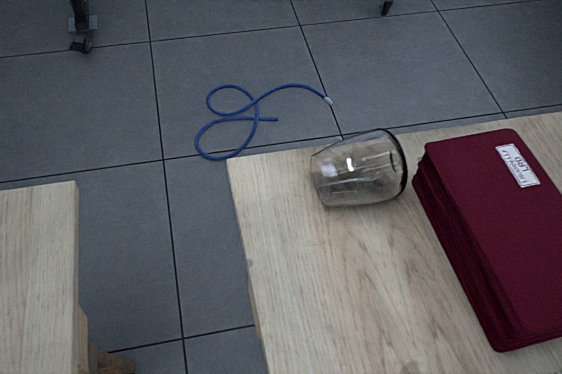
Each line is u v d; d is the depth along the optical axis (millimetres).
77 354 568
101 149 1695
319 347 561
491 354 562
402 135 745
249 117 1778
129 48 1991
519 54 2041
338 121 1800
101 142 1712
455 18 2165
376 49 2032
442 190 615
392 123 1802
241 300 1402
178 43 2017
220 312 1380
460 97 1888
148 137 1731
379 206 671
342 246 635
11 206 654
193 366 1295
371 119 1810
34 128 1739
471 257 578
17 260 611
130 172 1644
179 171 1651
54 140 1711
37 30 2037
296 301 591
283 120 1795
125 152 1690
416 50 2036
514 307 513
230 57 1978
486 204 583
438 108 1852
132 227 1526
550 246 553
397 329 575
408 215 664
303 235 642
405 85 1917
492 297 550
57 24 2062
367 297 597
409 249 635
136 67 1930
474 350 564
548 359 561
